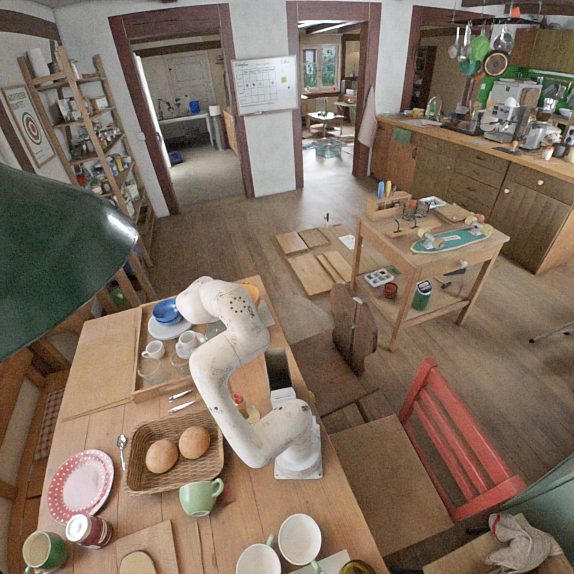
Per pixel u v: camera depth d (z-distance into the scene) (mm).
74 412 853
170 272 2725
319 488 678
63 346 1537
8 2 1305
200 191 4398
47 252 229
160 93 6456
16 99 1490
